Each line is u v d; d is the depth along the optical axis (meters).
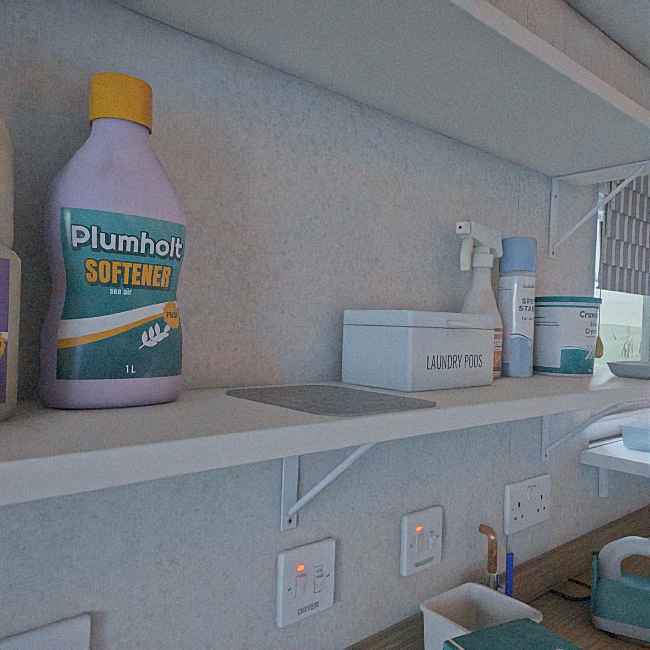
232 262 0.626
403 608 0.834
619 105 0.746
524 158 0.968
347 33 0.572
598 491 1.254
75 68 0.515
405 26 0.555
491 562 0.916
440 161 0.862
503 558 1.009
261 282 0.652
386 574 0.808
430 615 0.760
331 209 0.720
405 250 0.815
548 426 1.094
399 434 0.483
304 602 0.697
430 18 0.540
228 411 0.462
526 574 1.025
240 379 0.637
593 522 1.241
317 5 0.524
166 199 0.482
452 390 0.669
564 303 0.919
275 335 0.668
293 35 0.579
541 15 1.037
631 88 1.302
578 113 0.764
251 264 0.643
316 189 0.703
